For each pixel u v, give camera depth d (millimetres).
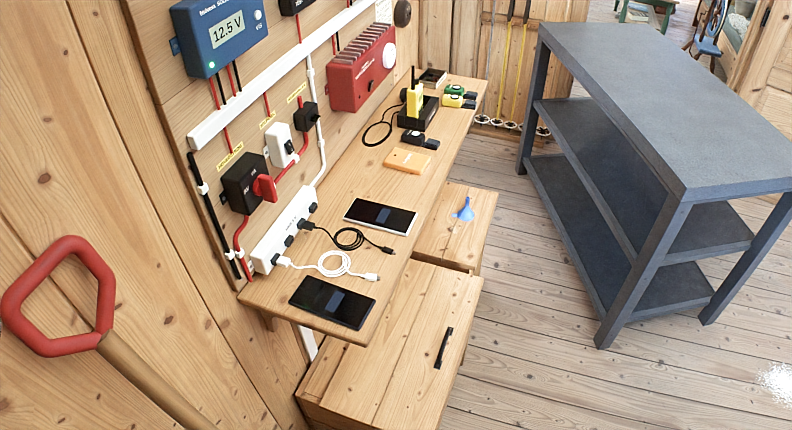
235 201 712
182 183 633
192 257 693
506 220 2344
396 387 1164
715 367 1675
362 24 1047
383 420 1097
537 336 1840
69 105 427
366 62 970
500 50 2625
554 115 2164
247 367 933
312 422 1295
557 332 1850
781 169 1231
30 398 431
